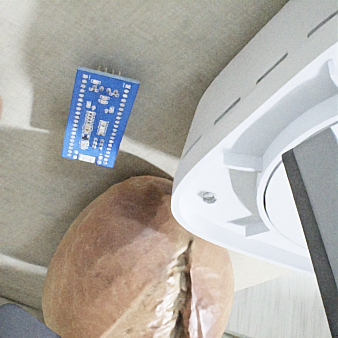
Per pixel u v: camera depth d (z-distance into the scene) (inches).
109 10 6.57
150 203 8.66
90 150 8.40
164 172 9.53
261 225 8.04
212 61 7.20
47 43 7.10
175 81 7.58
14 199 10.76
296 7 5.85
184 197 7.64
